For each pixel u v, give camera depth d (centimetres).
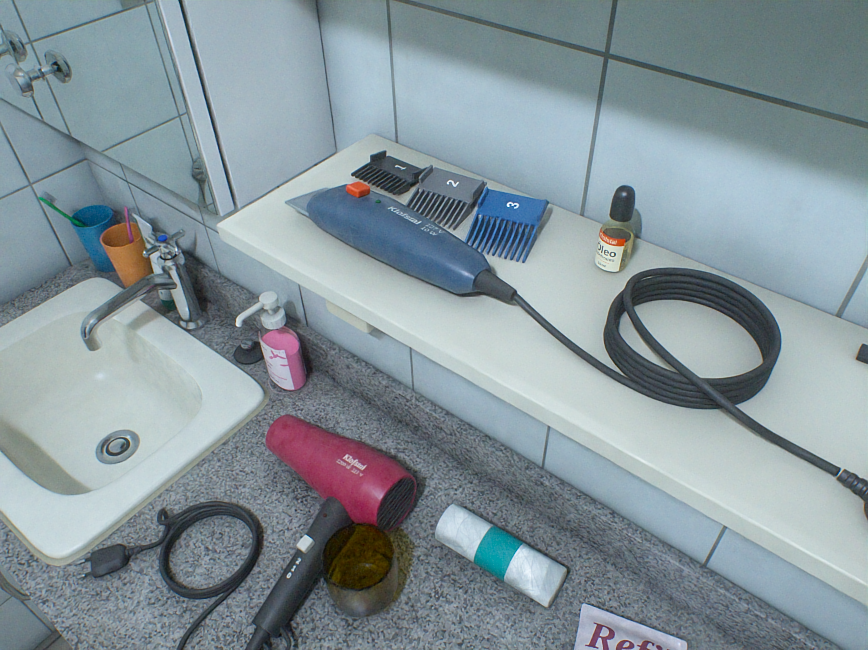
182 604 76.8
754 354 44.2
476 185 55.5
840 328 45.8
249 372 102.0
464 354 44.6
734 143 44.6
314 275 50.7
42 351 110.2
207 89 56.2
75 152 114.4
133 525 84.0
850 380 42.5
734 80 42.4
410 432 93.5
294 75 62.6
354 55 62.0
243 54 57.3
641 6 43.4
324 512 78.7
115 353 116.0
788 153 42.8
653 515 72.7
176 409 111.7
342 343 95.4
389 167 60.1
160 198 106.4
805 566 35.0
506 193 54.9
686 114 45.6
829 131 40.6
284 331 97.6
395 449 91.5
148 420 112.3
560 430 41.7
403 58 58.5
